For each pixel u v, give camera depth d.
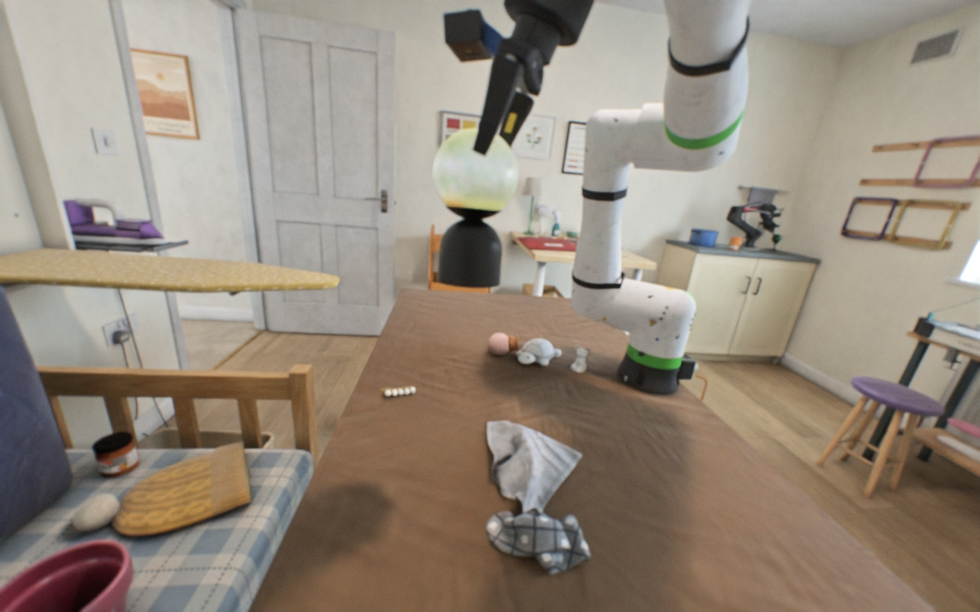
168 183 2.477
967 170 2.021
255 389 0.928
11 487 0.667
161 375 0.888
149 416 1.604
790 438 2.059
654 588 0.455
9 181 1.054
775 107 2.784
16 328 0.655
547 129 2.633
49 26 1.144
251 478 0.862
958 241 2.041
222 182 2.512
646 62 2.581
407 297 1.437
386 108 2.315
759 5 2.265
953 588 1.293
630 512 0.562
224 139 2.433
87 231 1.215
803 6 2.226
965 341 1.541
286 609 0.395
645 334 0.899
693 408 0.865
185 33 2.233
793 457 1.901
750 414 2.259
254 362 2.266
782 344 2.958
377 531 0.491
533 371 0.961
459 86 2.494
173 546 0.695
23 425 0.675
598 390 0.901
